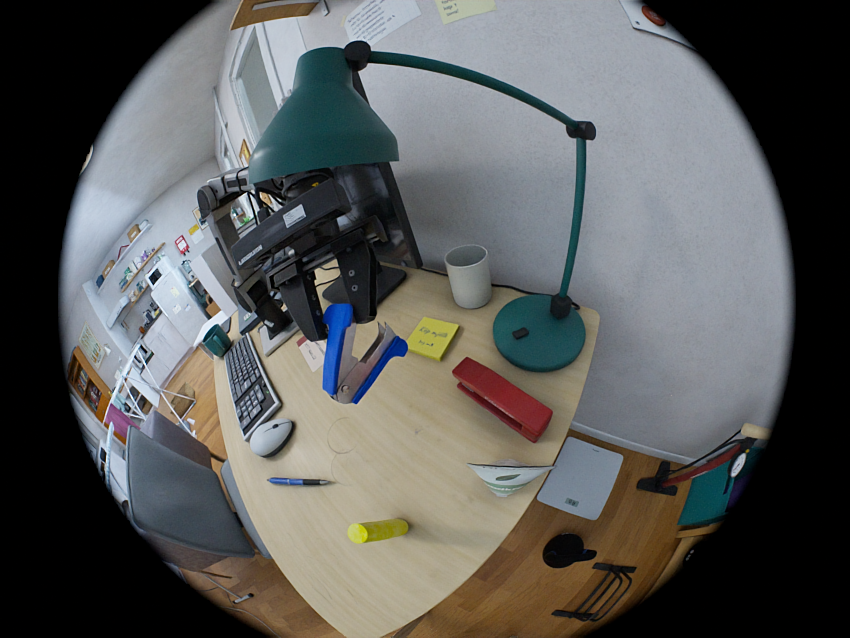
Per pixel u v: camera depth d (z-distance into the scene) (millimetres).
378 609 76
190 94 472
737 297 115
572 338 297
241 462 265
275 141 83
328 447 283
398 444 271
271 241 158
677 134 103
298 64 75
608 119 174
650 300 291
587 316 338
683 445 321
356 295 207
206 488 314
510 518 162
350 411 328
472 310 431
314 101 85
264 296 491
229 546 165
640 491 384
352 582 112
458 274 386
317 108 86
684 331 249
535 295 388
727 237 106
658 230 219
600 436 640
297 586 87
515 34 147
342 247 205
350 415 322
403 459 253
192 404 1361
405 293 531
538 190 335
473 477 215
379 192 297
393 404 323
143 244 1450
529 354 303
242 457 274
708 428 216
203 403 1375
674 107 77
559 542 352
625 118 154
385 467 248
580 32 88
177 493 171
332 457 269
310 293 223
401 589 106
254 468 256
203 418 1225
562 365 277
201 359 2012
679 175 140
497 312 409
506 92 131
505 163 339
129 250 1195
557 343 299
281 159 88
